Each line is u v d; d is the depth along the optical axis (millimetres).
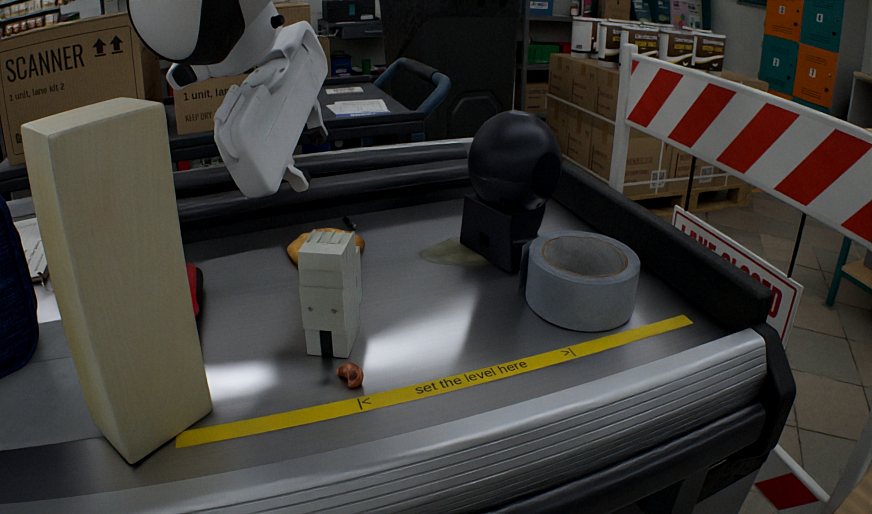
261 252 621
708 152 1171
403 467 334
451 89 2644
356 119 980
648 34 2676
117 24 842
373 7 3881
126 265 306
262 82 524
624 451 397
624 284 484
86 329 294
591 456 383
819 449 1481
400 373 441
